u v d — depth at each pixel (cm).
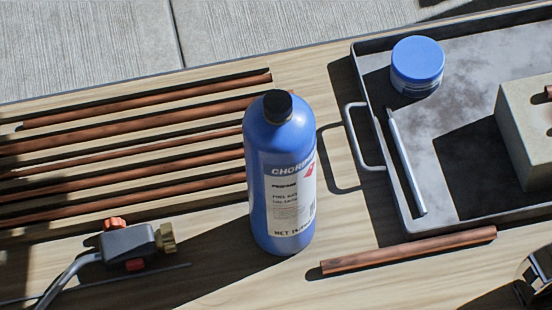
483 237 148.5
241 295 147.0
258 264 148.9
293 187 135.7
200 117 157.2
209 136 155.9
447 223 150.6
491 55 162.1
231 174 153.8
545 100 150.9
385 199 152.7
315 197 143.1
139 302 146.8
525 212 149.2
